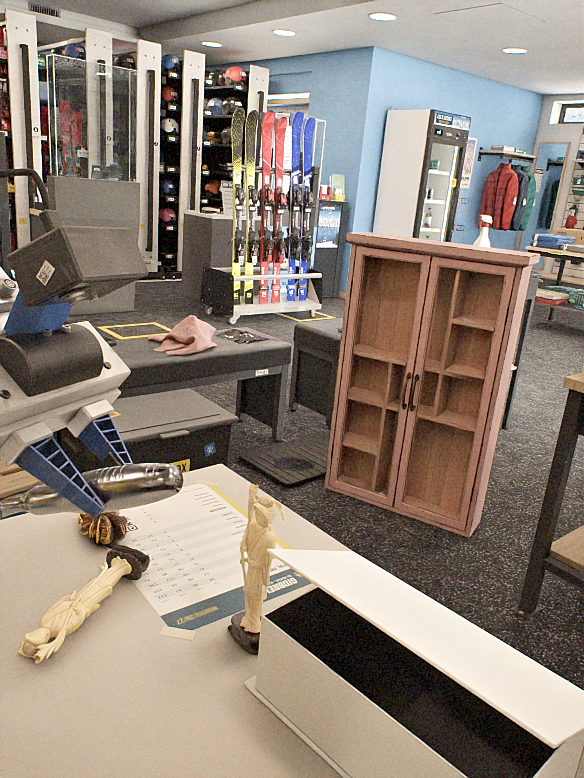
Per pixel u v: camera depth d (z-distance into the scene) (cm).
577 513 264.6
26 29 562.9
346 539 229.6
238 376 278.9
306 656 55.2
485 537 239.5
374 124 654.6
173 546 84.0
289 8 539.5
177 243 745.9
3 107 584.6
